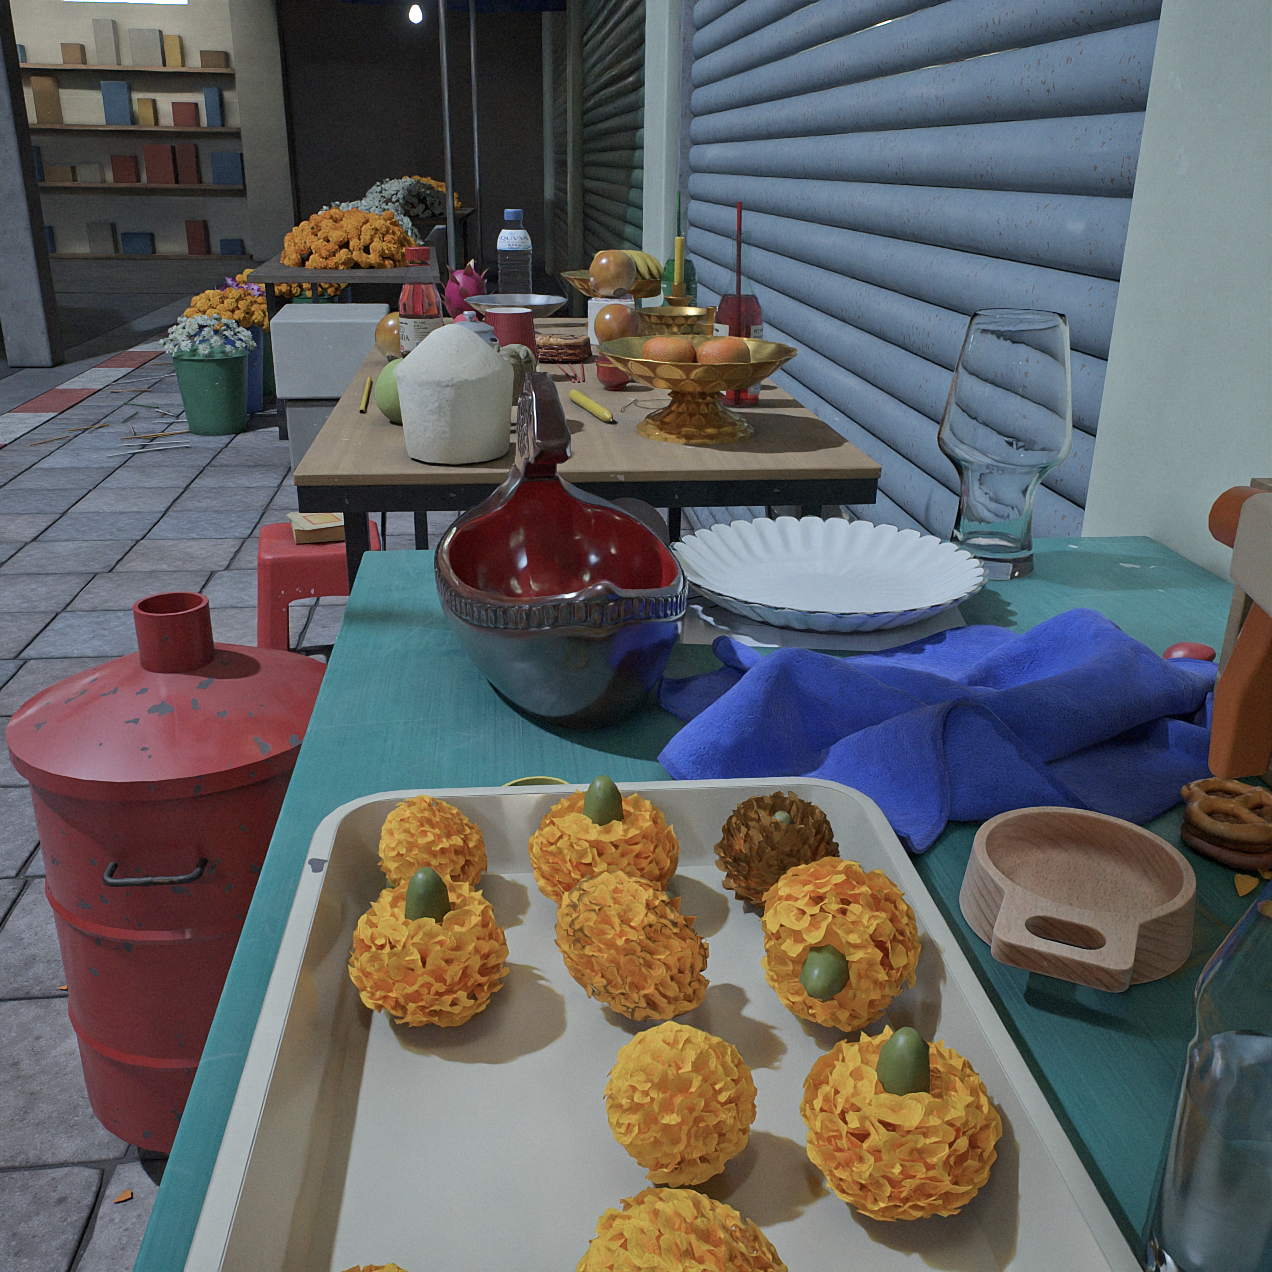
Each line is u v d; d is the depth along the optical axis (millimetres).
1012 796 520
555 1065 387
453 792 493
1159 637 755
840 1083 327
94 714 1135
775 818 455
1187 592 837
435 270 4739
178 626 1161
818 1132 331
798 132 2353
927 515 1678
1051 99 1279
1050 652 653
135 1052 1202
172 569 3234
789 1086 380
